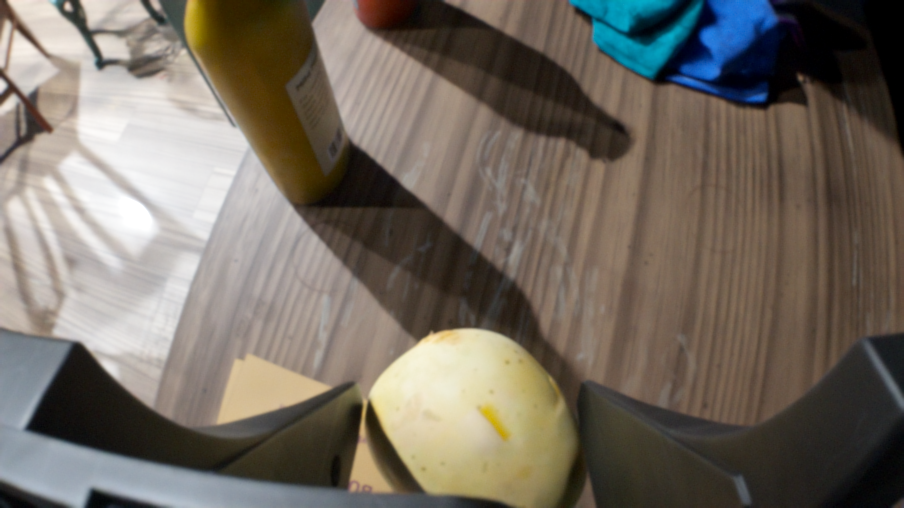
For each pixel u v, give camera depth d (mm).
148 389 1241
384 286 402
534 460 130
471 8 500
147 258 1367
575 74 473
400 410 136
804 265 414
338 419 123
